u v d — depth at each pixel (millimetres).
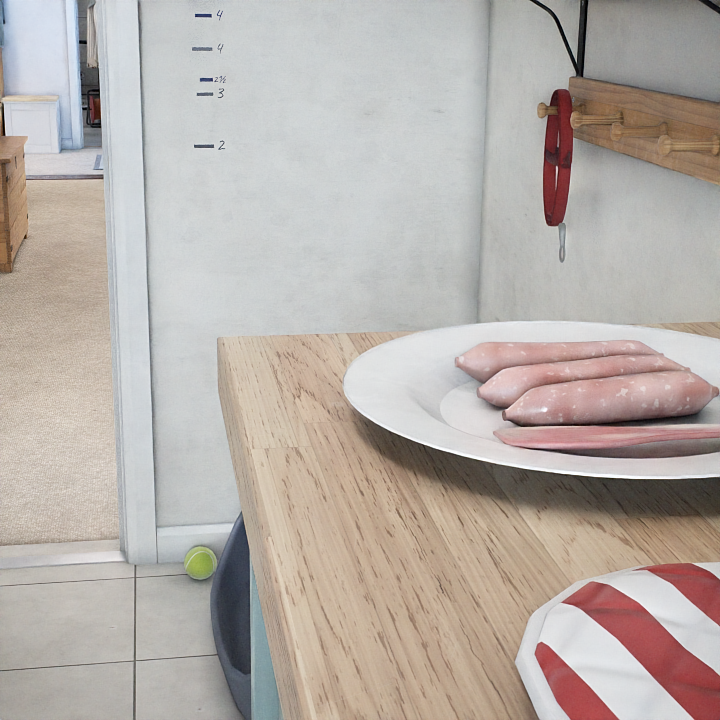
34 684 2104
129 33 2259
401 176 2437
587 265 1895
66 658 2188
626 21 1711
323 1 2319
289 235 2432
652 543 523
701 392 658
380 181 2433
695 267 1522
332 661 426
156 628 2297
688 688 361
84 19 12603
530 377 671
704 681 363
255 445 630
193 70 2312
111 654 2204
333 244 2452
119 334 2420
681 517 550
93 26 7489
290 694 432
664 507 561
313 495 568
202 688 2100
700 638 389
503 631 448
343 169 2414
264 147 2375
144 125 2326
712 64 1458
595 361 685
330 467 602
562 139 1802
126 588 2450
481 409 674
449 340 757
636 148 1640
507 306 2325
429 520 543
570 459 566
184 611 2362
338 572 492
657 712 352
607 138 1742
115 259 2385
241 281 2441
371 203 2442
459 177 2458
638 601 411
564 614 413
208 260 2418
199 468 2533
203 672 2150
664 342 761
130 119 2302
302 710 398
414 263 2491
